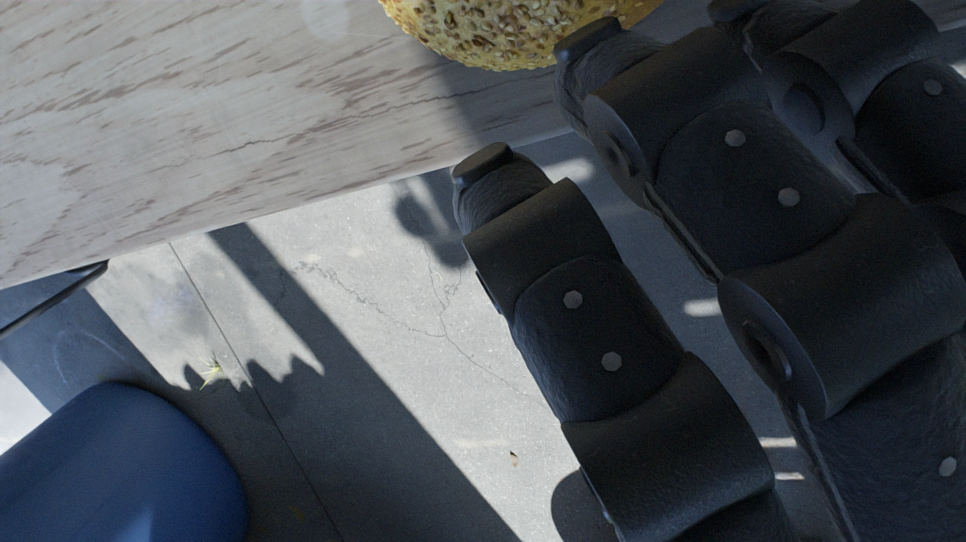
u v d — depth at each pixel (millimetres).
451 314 1333
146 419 1747
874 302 78
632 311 90
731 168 86
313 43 206
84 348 1863
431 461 1541
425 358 1410
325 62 207
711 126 89
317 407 1606
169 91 235
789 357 82
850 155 96
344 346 1483
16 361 2037
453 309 1325
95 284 1717
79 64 246
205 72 226
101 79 245
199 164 245
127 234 276
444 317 1343
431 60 194
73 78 250
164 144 247
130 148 254
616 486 82
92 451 1651
